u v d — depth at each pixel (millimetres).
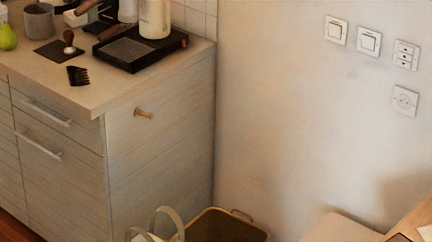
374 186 2349
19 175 2875
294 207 2665
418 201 2235
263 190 2754
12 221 3188
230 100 2699
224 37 2597
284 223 2737
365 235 2352
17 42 2692
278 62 2457
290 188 2644
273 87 2518
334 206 2516
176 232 2873
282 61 2443
